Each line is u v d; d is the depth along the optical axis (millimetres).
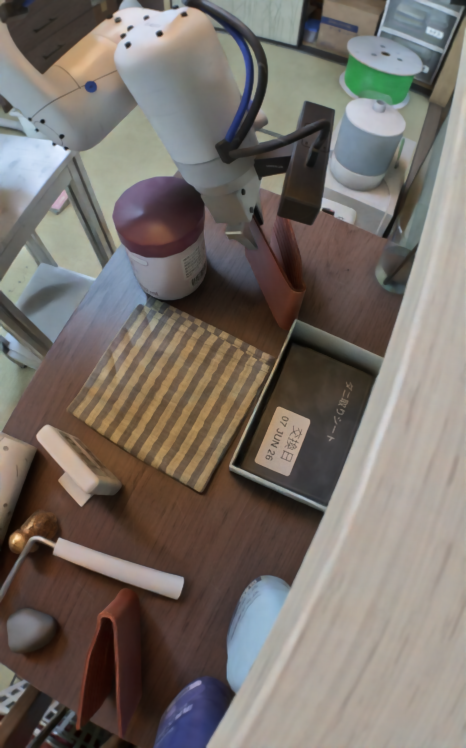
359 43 1557
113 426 407
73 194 716
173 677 329
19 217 569
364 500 69
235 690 246
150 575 340
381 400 81
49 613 346
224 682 329
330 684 58
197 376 428
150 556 370
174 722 258
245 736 54
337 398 408
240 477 398
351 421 400
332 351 426
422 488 70
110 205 1430
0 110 1681
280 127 1597
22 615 323
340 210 988
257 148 253
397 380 77
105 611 284
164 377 427
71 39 1716
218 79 231
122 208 364
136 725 309
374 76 1542
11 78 211
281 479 380
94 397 420
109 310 458
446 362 78
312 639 61
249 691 63
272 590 298
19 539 331
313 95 1696
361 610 62
